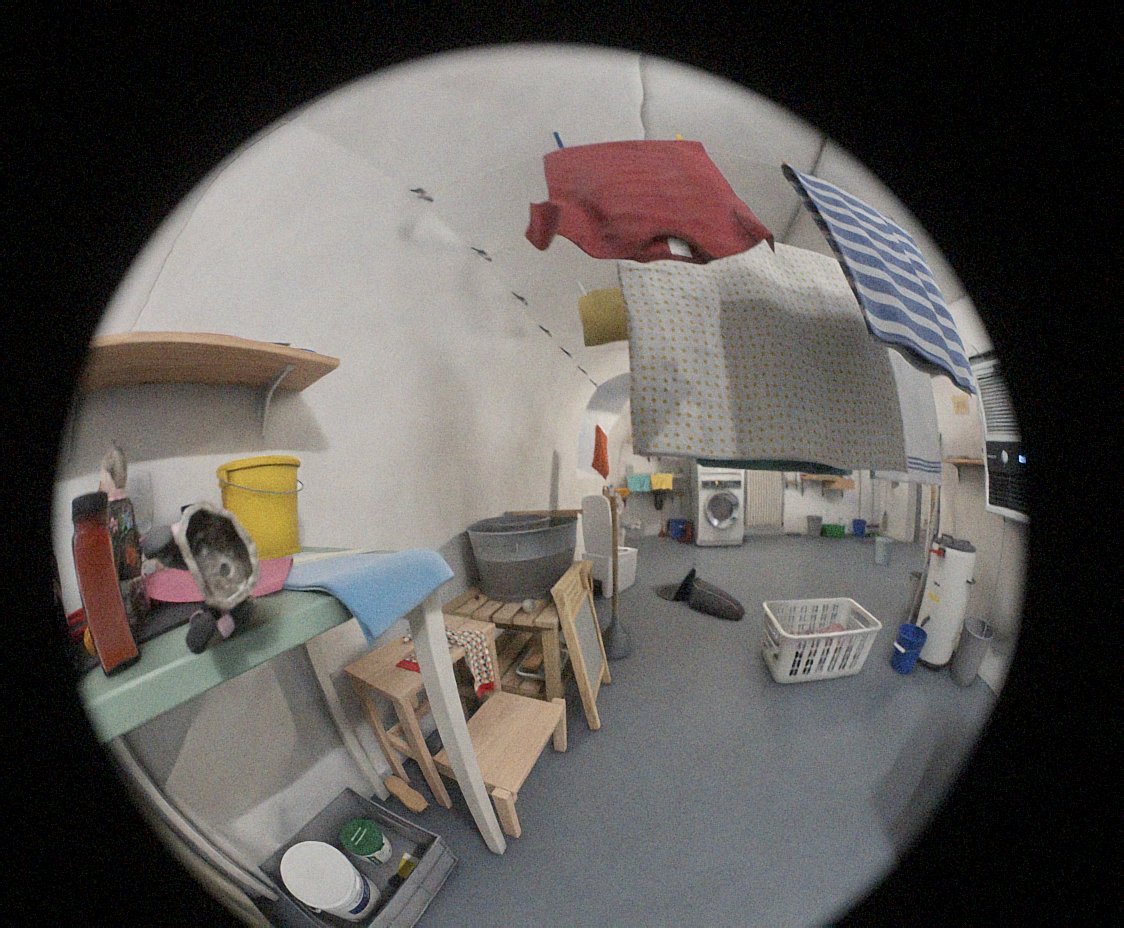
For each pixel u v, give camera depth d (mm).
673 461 4192
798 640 874
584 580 1158
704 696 1006
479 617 944
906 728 316
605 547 2186
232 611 116
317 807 410
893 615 995
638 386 621
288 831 287
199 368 206
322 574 257
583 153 250
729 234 245
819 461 502
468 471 1233
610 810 587
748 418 565
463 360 1015
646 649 1445
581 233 309
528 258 844
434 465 1018
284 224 208
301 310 395
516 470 1669
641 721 944
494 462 1443
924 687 387
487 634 836
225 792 195
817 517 3250
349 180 226
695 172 202
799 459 535
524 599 1029
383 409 745
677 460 4170
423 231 503
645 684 1163
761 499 3734
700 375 570
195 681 83
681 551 3368
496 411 1375
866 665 769
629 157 230
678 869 345
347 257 404
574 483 2617
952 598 373
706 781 608
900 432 379
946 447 495
